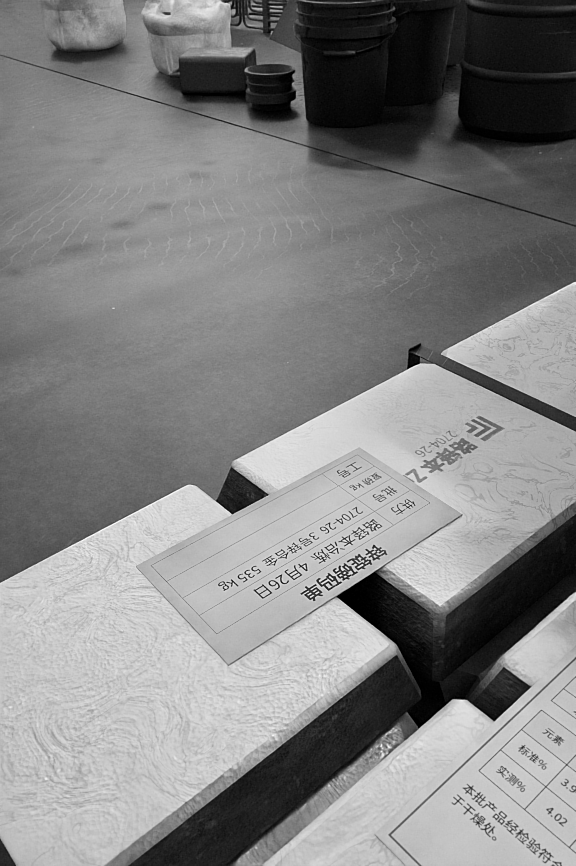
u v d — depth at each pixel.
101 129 2.517
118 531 0.536
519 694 0.438
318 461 0.591
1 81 3.130
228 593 0.486
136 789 0.386
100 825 0.372
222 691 0.430
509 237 1.718
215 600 0.482
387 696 0.453
